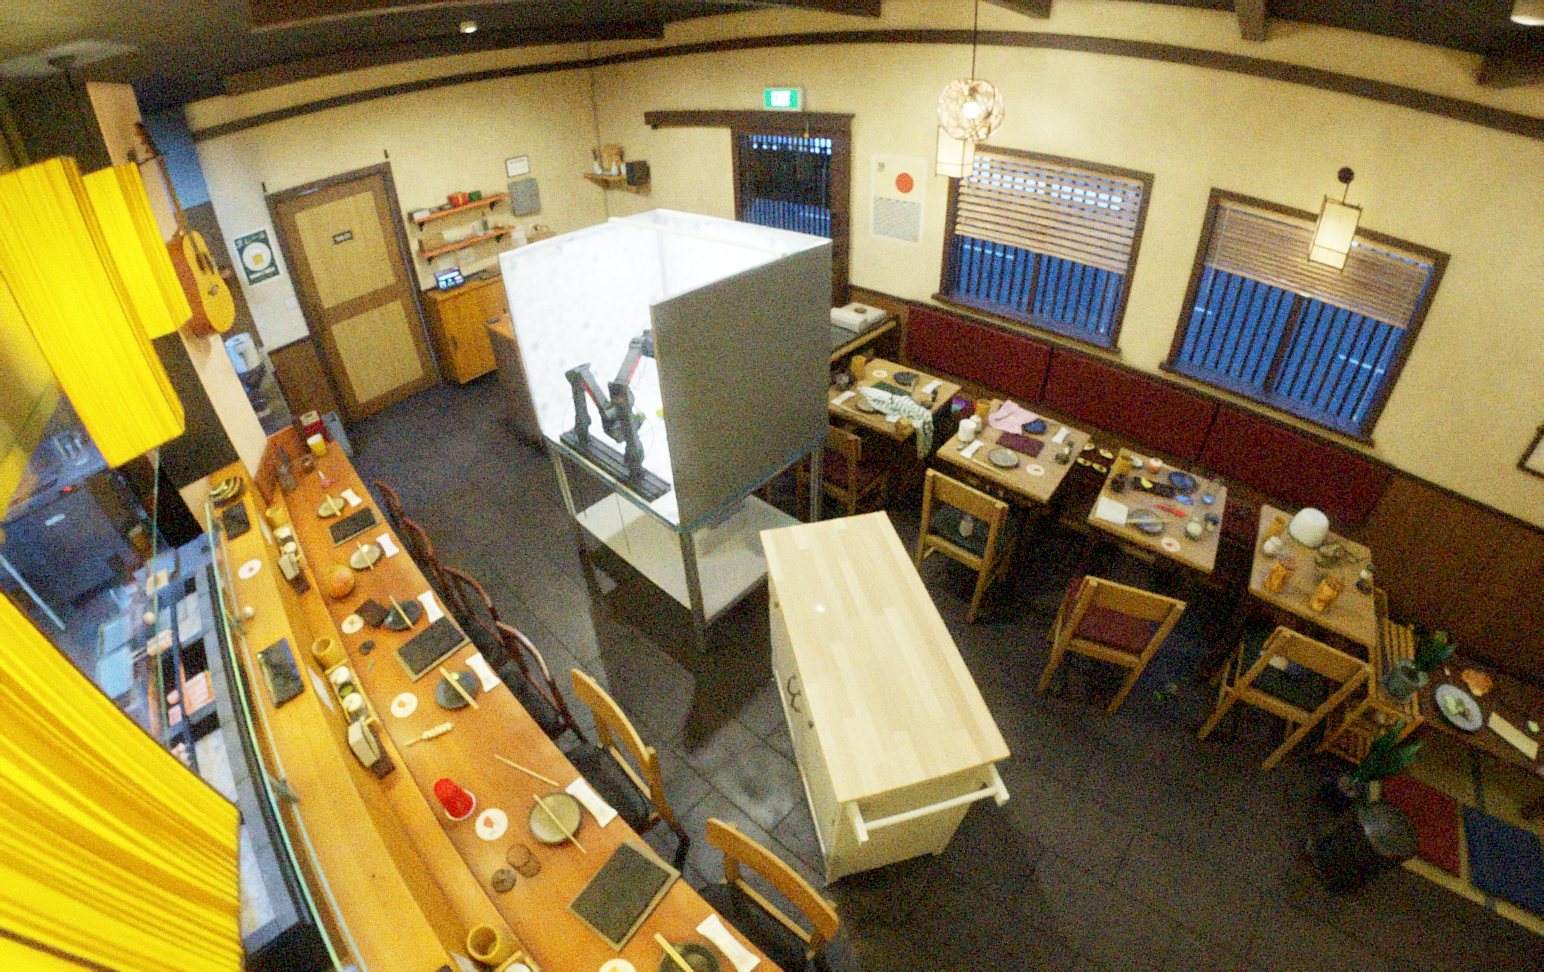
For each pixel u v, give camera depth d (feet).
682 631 9.587
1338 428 7.832
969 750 4.703
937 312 12.686
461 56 13.636
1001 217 11.075
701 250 9.540
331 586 6.717
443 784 4.592
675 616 9.856
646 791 6.060
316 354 13.778
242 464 7.762
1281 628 5.782
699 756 7.703
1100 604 6.951
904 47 10.403
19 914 0.478
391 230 14.424
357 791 3.835
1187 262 8.794
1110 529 7.973
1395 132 5.695
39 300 2.255
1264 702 6.265
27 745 0.637
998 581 10.148
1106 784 6.876
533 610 9.936
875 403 10.898
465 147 14.866
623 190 18.269
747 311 7.006
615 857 4.427
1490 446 6.130
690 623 9.727
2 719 0.609
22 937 0.461
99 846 0.695
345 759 4.141
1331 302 7.408
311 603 6.695
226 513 6.682
